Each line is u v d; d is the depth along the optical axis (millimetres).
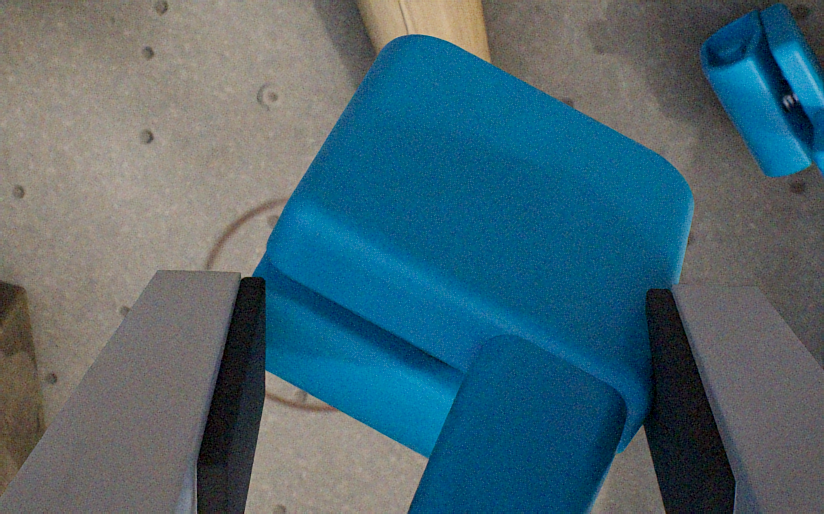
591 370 141
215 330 137
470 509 127
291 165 508
